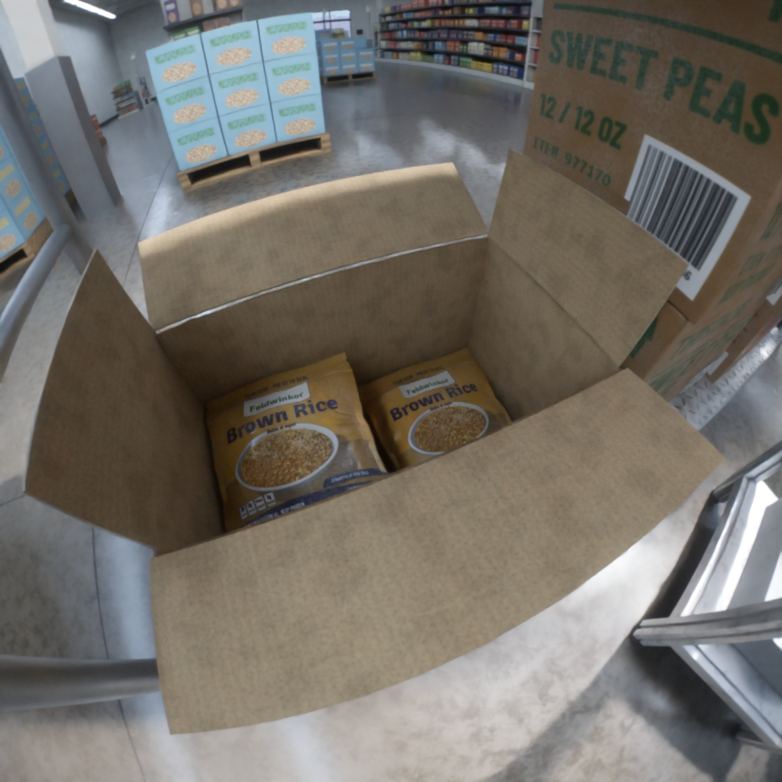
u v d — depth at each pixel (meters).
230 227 0.330
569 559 0.162
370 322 0.421
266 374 0.414
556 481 0.198
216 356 0.359
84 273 0.189
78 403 0.155
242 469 0.320
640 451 0.204
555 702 0.444
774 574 0.321
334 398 0.381
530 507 0.189
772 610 0.223
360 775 0.375
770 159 0.112
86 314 0.184
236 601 0.160
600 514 0.178
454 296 0.445
